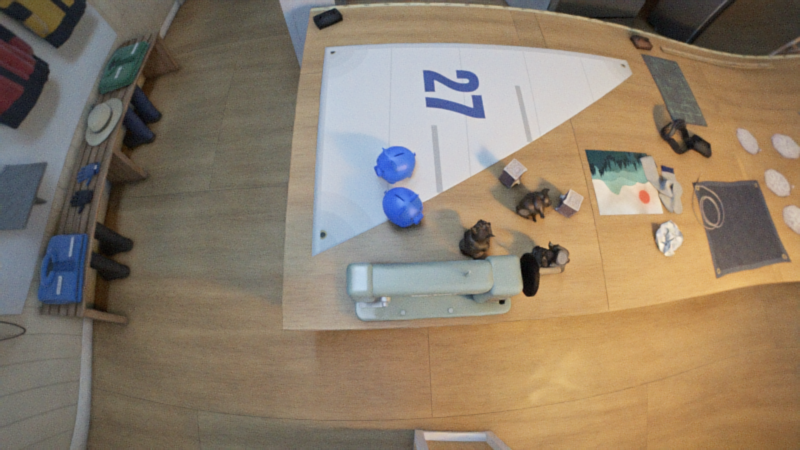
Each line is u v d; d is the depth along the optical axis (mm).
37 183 1153
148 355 1662
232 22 2397
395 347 1722
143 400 1580
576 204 1202
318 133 1363
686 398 1608
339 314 1162
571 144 1369
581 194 1303
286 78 2201
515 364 1699
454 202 1284
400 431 1599
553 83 1463
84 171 1526
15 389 1203
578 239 1249
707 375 1642
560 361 1701
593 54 1537
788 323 1731
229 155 2028
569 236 1252
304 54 1492
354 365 1692
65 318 1463
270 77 2206
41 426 1284
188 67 2260
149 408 1569
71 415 1414
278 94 2161
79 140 1598
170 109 2143
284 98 2151
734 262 1224
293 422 1599
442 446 1434
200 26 2404
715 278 1204
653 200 1302
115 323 1703
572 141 1374
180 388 1620
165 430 1538
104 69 1734
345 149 1342
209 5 2492
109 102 1672
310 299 1175
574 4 1954
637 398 1627
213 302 1767
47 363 1323
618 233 1258
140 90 1823
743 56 1657
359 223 1255
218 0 2508
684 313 1765
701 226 1274
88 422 1502
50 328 1357
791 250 1247
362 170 1317
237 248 1858
